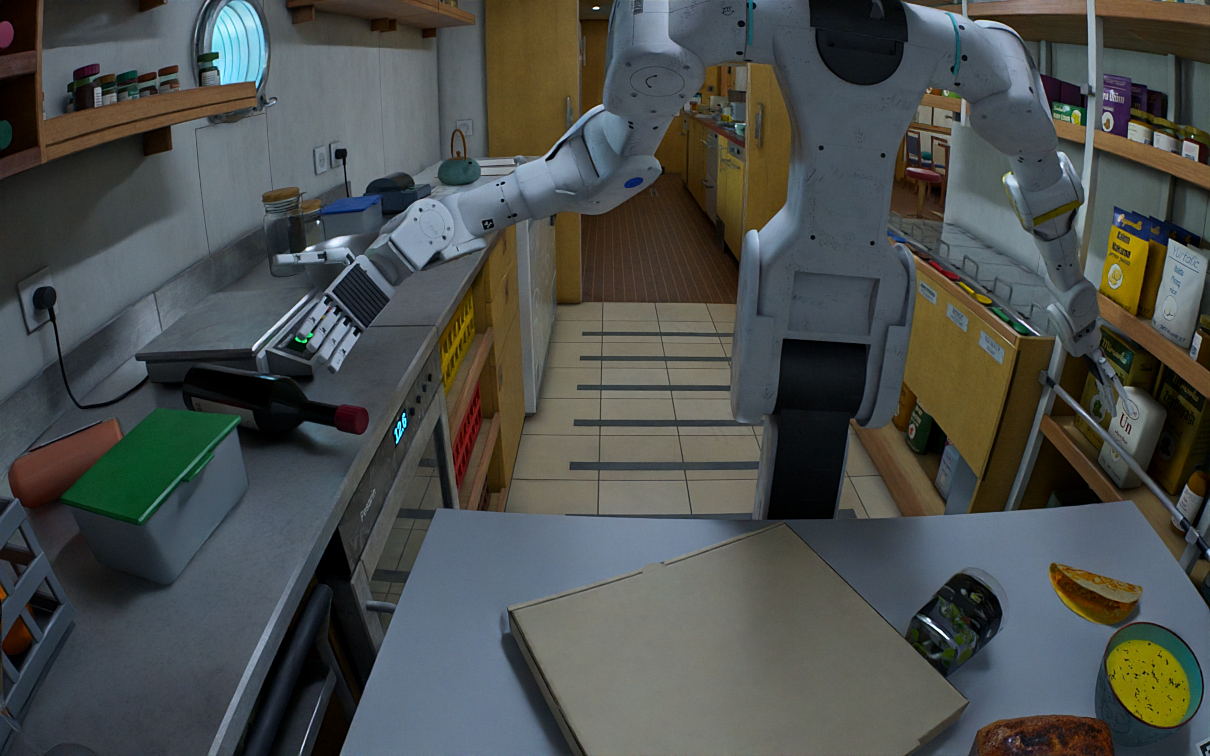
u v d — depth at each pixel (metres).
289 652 0.581
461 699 0.561
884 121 0.636
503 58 3.171
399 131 2.698
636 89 0.706
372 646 0.798
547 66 3.190
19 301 0.714
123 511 0.486
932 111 8.549
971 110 0.644
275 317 0.993
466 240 0.988
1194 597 0.543
